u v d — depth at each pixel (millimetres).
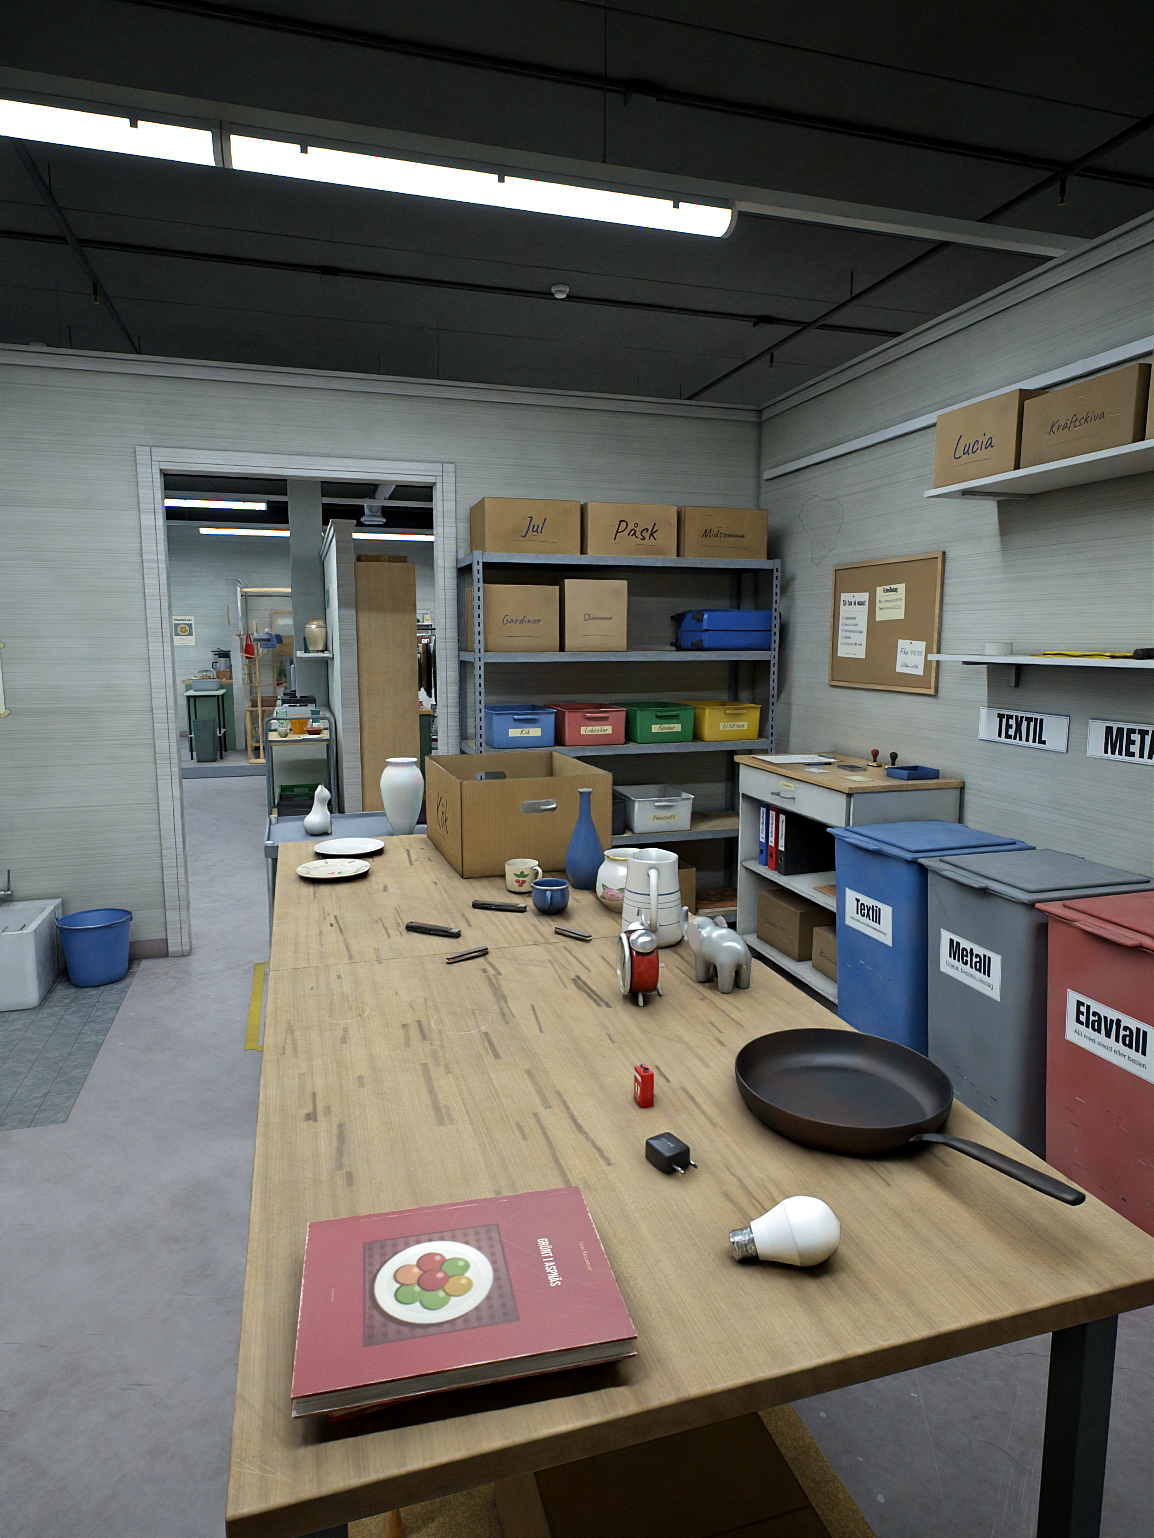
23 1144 2698
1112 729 2781
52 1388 1827
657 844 4926
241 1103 2931
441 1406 701
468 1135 1079
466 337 6257
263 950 4353
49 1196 2449
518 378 7250
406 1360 691
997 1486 1619
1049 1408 933
